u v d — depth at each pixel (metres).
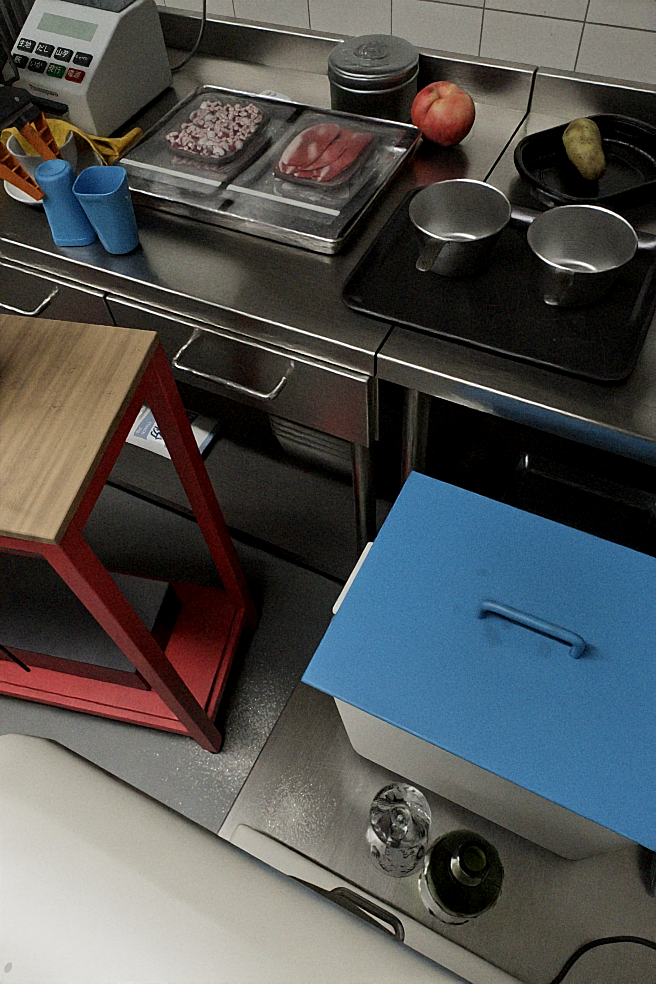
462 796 0.866
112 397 0.806
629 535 1.405
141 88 1.175
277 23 1.218
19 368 0.843
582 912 0.849
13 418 0.798
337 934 0.211
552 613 0.742
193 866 0.221
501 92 1.111
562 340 0.828
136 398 0.838
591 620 0.734
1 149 0.907
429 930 0.809
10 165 0.921
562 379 0.798
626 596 0.747
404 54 1.066
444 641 0.733
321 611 1.581
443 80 1.138
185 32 1.286
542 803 0.706
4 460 0.764
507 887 0.869
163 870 0.220
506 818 0.849
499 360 0.821
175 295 0.932
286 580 1.631
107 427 0.781
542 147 1.028
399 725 0.688
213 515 1.166
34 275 1.042
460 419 1.662
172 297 0.939
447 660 0.721
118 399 0.803
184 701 1.161
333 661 0.729
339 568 1.436
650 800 0.635
